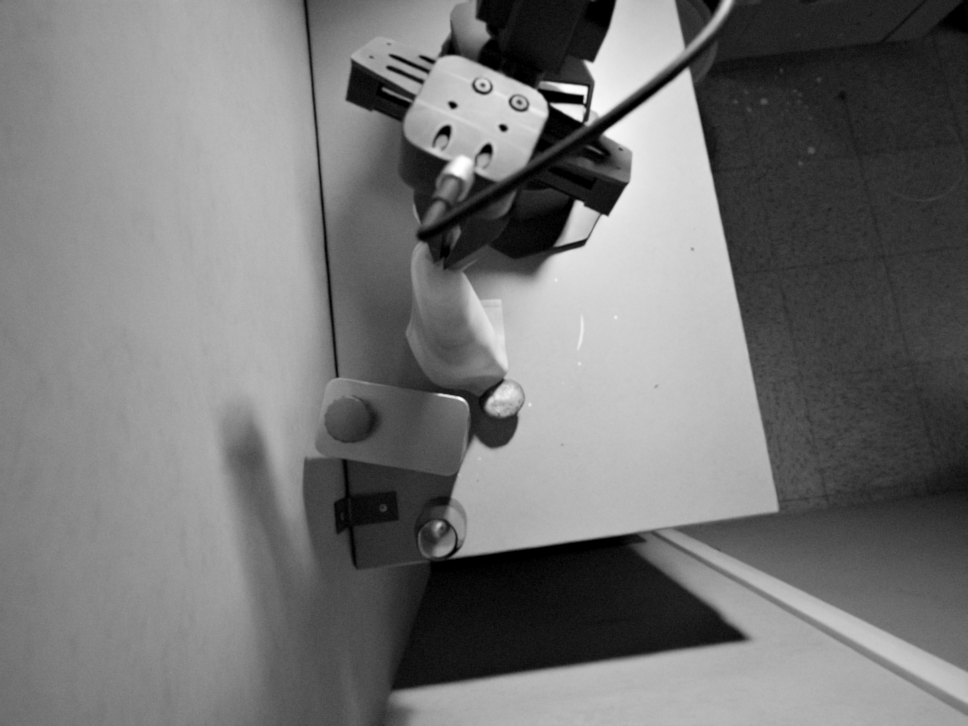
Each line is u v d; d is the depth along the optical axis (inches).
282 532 16.42
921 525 47.33
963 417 60.46
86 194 9.38
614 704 24.41
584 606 37.87
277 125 21.08
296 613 16.70
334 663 19.79
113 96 10.53
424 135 8.01
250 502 14.44
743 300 62.33
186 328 12.23
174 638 10.32
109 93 10.41
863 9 59.29
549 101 21.32
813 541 46.67
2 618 6.84
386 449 18.04
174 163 12.60
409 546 24.05
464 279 16.99
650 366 25.36
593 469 24.62
